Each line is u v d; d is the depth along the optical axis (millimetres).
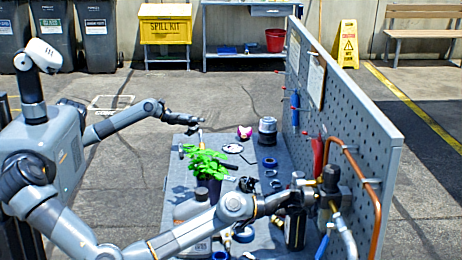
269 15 5418
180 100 4841
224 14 5955
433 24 6175
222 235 1411
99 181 3344
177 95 4975
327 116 1328
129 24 5942
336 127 1237
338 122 1217
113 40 5439
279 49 5769
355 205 1086
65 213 1096
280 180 1762
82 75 5553
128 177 3401
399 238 2790
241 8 5934
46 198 1087
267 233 1465
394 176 898
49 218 1074
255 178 1773
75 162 1380
